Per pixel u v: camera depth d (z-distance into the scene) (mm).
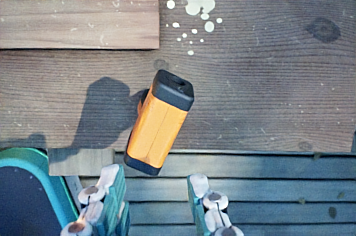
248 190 1334
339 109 435
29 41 361
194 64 403
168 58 398
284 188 1346
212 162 1288
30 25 357
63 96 399
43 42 363
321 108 433
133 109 411
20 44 361
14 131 405
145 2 361
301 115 433
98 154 458
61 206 1007
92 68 393
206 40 396
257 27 398
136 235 1343
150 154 284
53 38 362
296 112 431
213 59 403
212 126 426
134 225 1334
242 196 1339
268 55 408
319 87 425
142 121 273
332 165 1338
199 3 384
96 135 415
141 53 393
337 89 428
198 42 396
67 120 407
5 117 399
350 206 1397
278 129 435
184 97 263
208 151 1274
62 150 452
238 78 412
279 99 424
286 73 416
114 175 203
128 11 362
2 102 394
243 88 416
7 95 393
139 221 1327
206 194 200
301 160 1320
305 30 404
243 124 429
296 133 439
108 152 459
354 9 402
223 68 407
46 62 387
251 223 1388
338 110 436
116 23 364
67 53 386
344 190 1373
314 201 1379
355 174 1359
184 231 1358
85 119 409
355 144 1322
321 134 443
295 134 439
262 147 440
